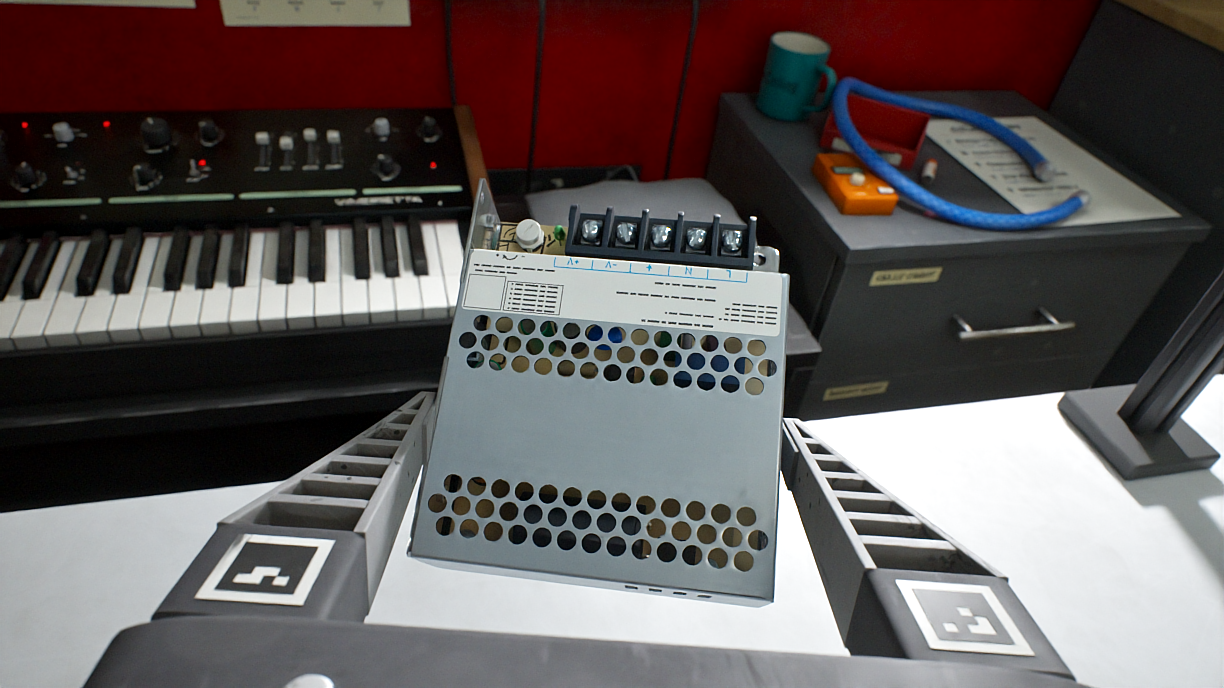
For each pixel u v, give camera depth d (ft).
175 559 1.128
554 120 3.730
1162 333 3.798
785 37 3.589
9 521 1.148
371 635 0.339
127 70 3.157
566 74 3.594
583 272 0.652
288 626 0.340
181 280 2.375
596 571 0.573
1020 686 0.341
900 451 1.426
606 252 0.684
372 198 2.673
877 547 0.477
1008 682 0.343
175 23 3.086
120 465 2.656
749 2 3.572
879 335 3.245
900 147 3.499
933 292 3.148
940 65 4.027
